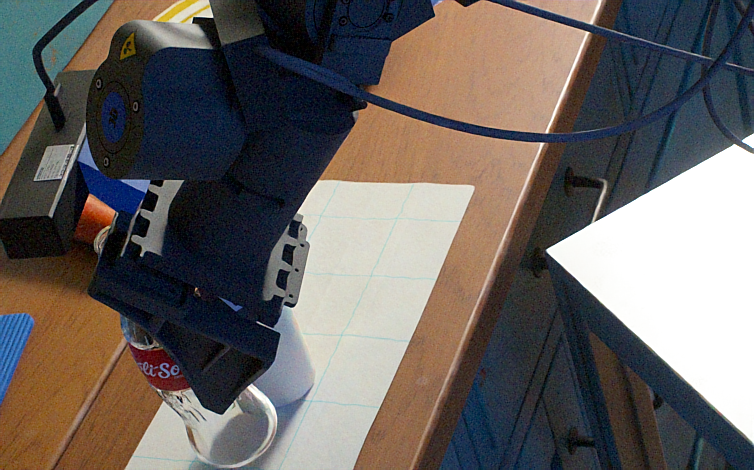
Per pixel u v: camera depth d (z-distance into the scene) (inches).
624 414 53.13
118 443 46.62
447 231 49.76
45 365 49.81
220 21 31.43
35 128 34.77
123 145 30.99
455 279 48.18
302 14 30.98
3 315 51.75
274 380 45.35
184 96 30.89
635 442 54.49
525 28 56.50
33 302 52.13
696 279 47.79
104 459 46.29
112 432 47.00
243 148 32.73
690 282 47.76
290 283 35.60
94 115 31.87
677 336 46.35
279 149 32.43
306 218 51.75
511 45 55.97
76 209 33.69
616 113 61.93
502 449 52.63
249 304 34.71
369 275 49.14
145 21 31.43
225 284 34.42
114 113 31.22
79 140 34.19
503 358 51.95
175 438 46.16
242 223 33.76
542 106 53.13
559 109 52.89
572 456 59.13
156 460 45.72
